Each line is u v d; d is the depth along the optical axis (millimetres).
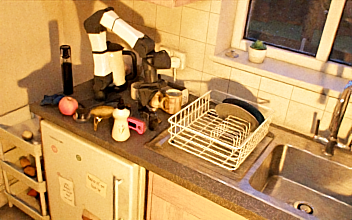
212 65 1775
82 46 2244
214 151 1337
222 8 1660
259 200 1229
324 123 1573
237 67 1702
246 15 1799
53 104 1660
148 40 1517
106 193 1603
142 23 1914
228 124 1591
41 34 2159
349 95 1370
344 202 1488
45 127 1677
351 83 1265
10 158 2211
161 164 1358
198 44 1773
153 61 1508
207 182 1289
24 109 2184
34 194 2309
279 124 1690
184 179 1293
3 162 2103
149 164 1365
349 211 1450
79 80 2379
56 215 1932
